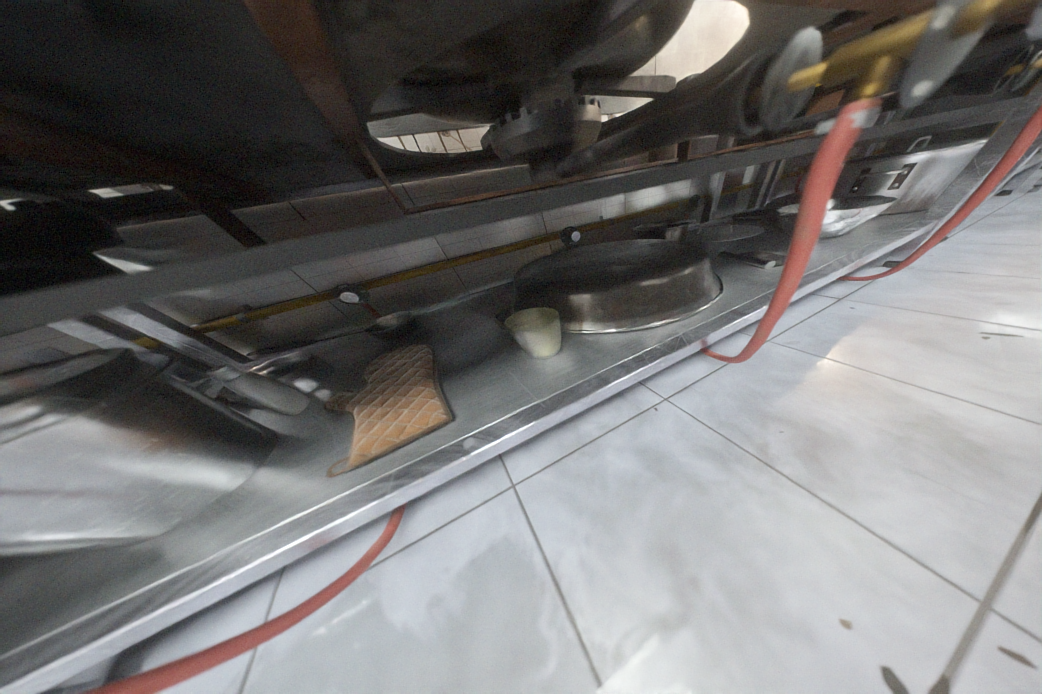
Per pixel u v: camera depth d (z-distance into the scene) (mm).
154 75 156
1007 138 498
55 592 217
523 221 808
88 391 201
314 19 132
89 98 163
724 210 1240
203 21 128
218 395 430
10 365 501
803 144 298
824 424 359
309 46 149
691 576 249
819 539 256
